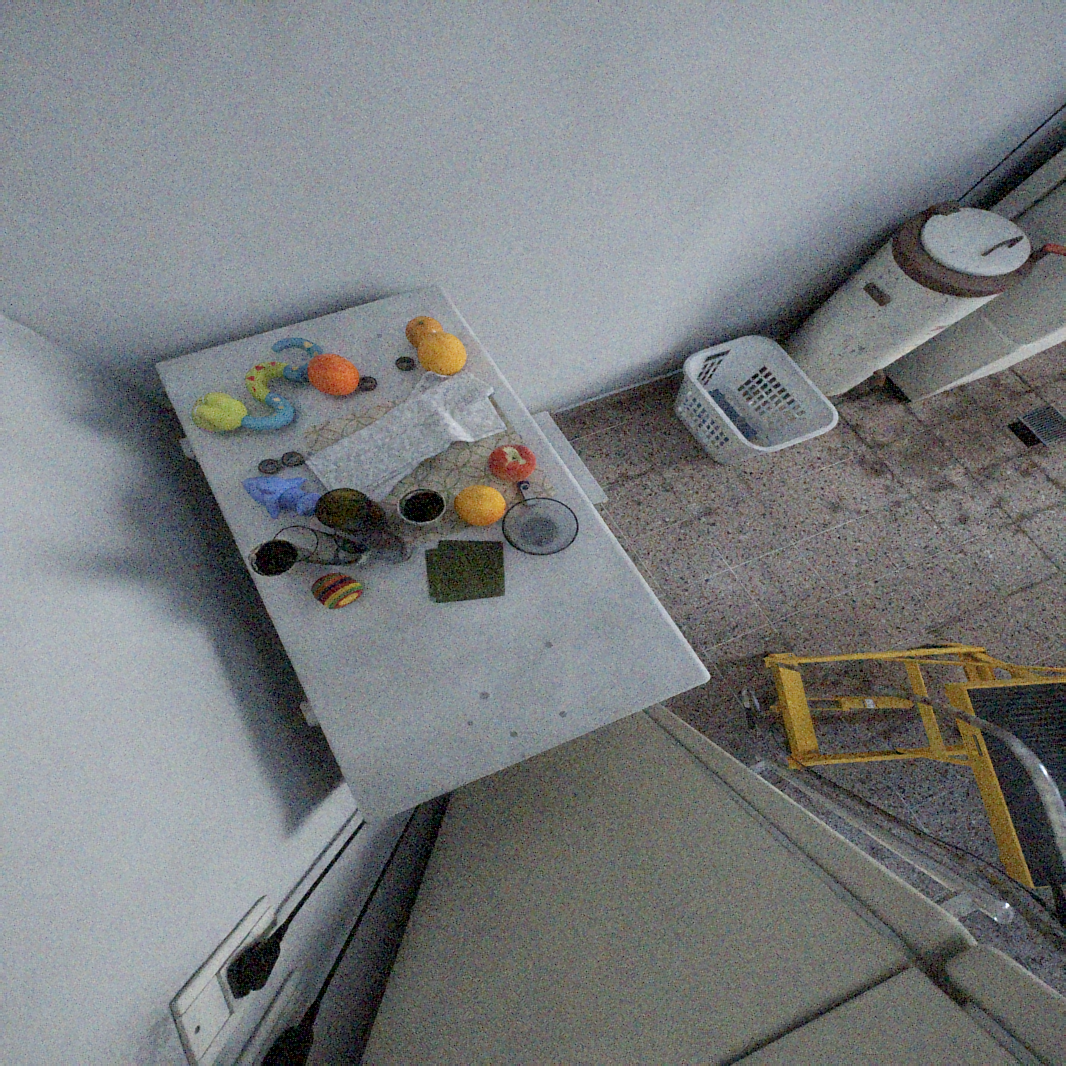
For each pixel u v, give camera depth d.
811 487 1.554
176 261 0.566
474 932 0.486
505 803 0.772
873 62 0.659
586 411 1.603
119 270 0.551
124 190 0.474
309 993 0.423
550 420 0.671
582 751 0.872
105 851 0.335
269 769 0.539
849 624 1.426
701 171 0.739
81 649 0.406
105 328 0.619
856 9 0.574
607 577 0.588
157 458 0.692
